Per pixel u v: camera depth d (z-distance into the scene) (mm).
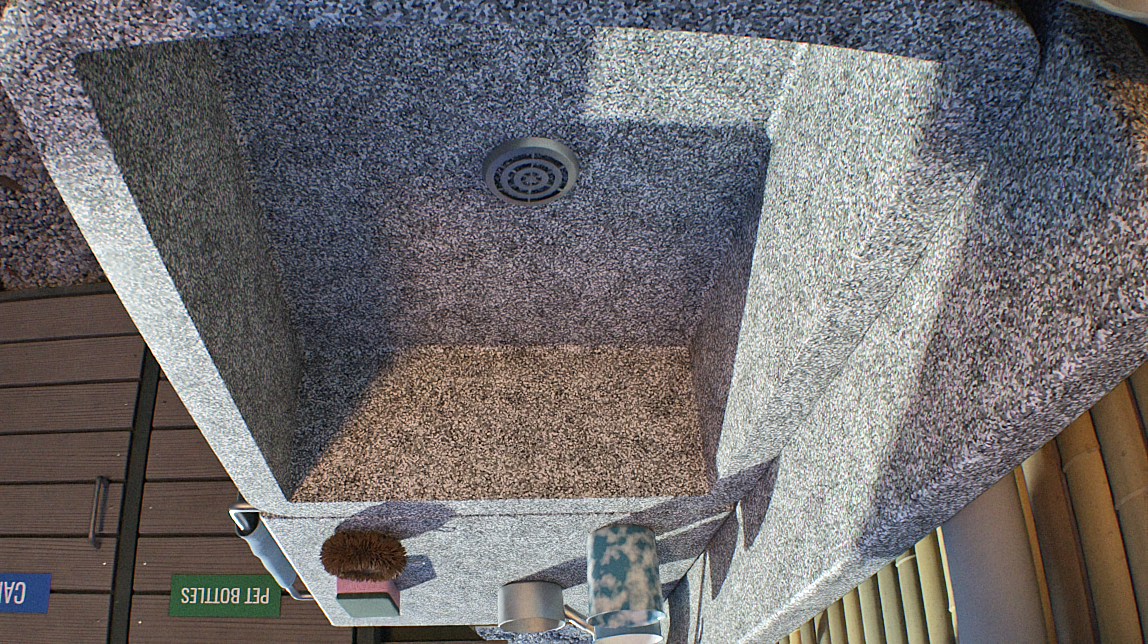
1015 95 363
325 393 861
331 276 759
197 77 490
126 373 1604
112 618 1444
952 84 365
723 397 786
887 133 437
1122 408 478
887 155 441
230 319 610
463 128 600
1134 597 475
